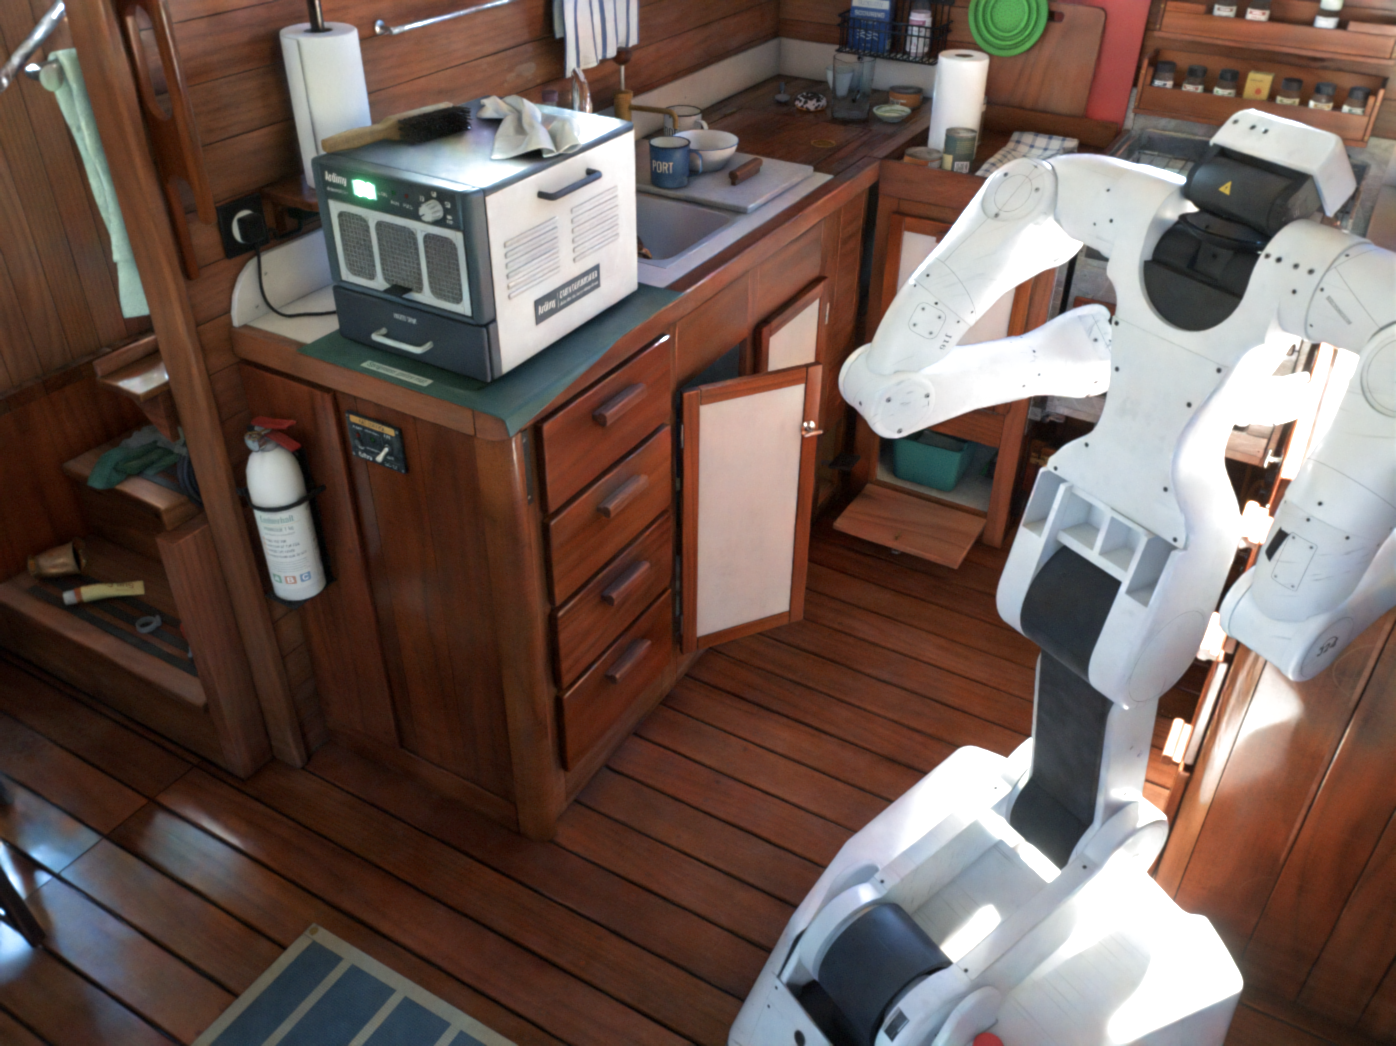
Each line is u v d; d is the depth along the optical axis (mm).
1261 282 1095
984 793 1670
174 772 2378
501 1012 1948
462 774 2262
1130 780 1546
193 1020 1929
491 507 1804
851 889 1598
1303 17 2611
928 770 2409
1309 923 1876
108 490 2544
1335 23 2556
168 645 2402
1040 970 1687
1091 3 2810
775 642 2737
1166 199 1177
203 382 1881
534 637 1961
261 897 2131
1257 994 1995
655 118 2815
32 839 2233
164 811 2294
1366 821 1731
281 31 1776
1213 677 1786
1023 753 1673
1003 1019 1538
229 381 1944
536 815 2198
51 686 2585
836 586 2915
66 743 2440
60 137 2409
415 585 2023
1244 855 1875
